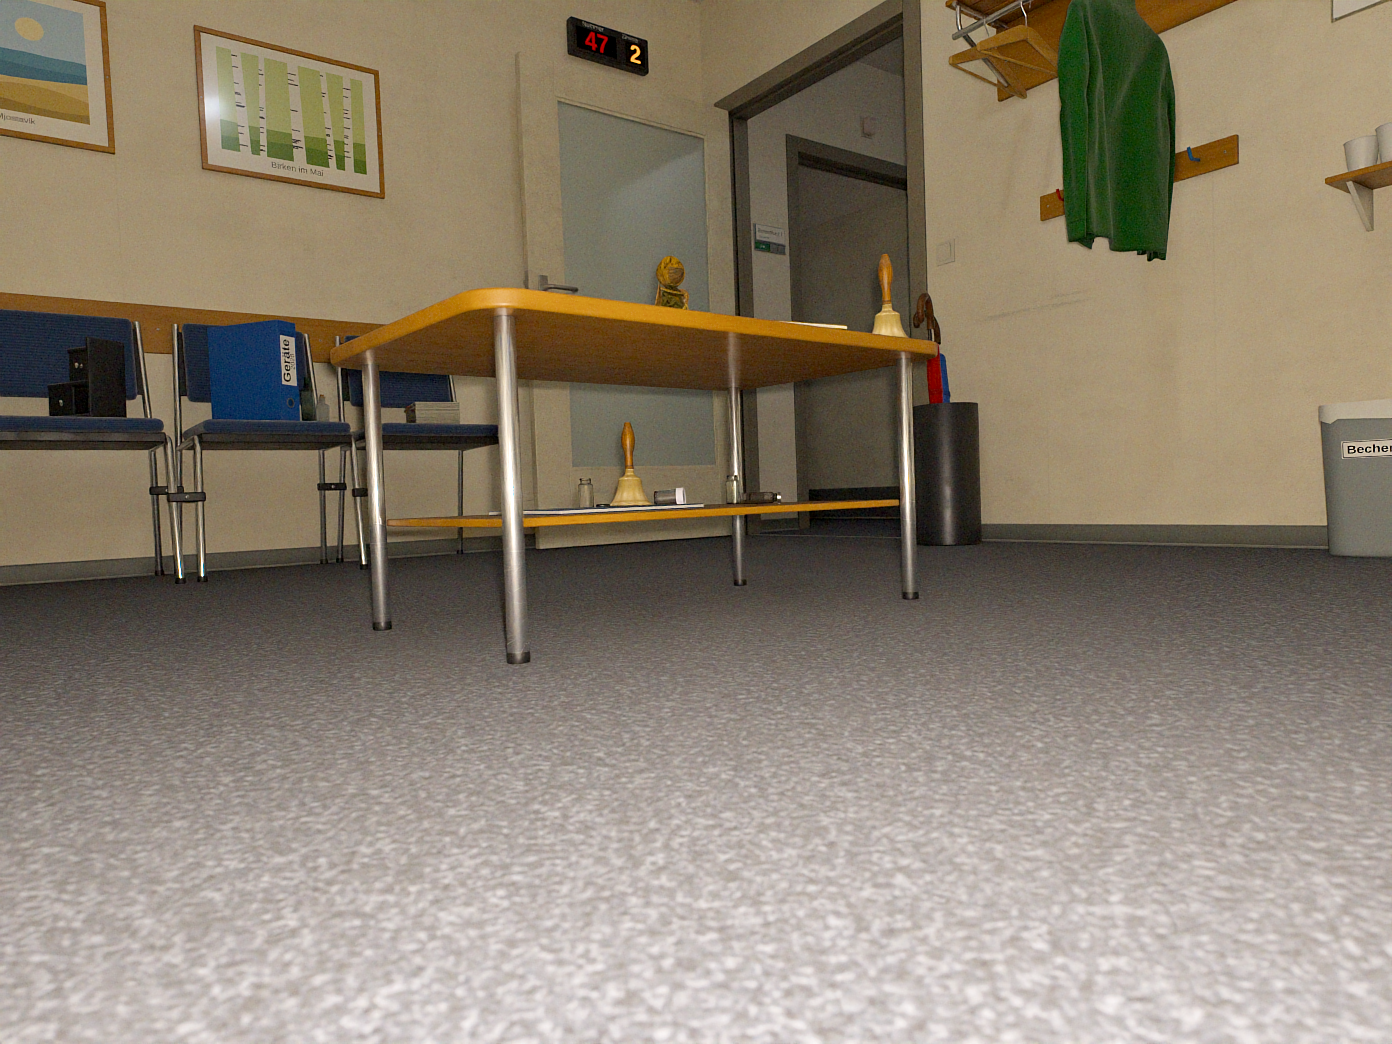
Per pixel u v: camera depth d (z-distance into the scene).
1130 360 2.820
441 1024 0.363
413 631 1.481
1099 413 2.907
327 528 3.417
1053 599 1.590
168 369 3.112
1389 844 0.505
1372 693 0.845
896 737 0.750
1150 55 2.612
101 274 3.001
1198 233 2.646
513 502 1.145
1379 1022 0.344
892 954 0.403
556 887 0.485
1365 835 0.519
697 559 2.874
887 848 0.521
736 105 4.233
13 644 1.510
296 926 0.452
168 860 0.545
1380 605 1.388
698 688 0.967
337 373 3.353
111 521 3.017
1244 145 2.541
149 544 3.080
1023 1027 0.347
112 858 0.552
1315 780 0.613
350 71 3.455
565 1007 0.371
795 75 3.938
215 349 2.956
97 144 2.985
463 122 3.731
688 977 0.390
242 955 0.425
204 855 0.551
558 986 0.387
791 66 3.932
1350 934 0.409
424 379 3.503
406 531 3.593
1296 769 0.637
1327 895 0.447
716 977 0.389
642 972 0.396
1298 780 0.614
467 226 3.741
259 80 3.269
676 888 0.478
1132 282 2.805
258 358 2.899
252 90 3.256
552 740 0.780
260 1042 0.356
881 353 1.581
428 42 3.645
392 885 0.496
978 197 3.228
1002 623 1.339
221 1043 0.356
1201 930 0.416
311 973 0.406
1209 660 1.020
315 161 3.380
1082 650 1.105
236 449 3.081
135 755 0.785
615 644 1.275
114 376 2.674
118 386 2.684
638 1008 0.368
